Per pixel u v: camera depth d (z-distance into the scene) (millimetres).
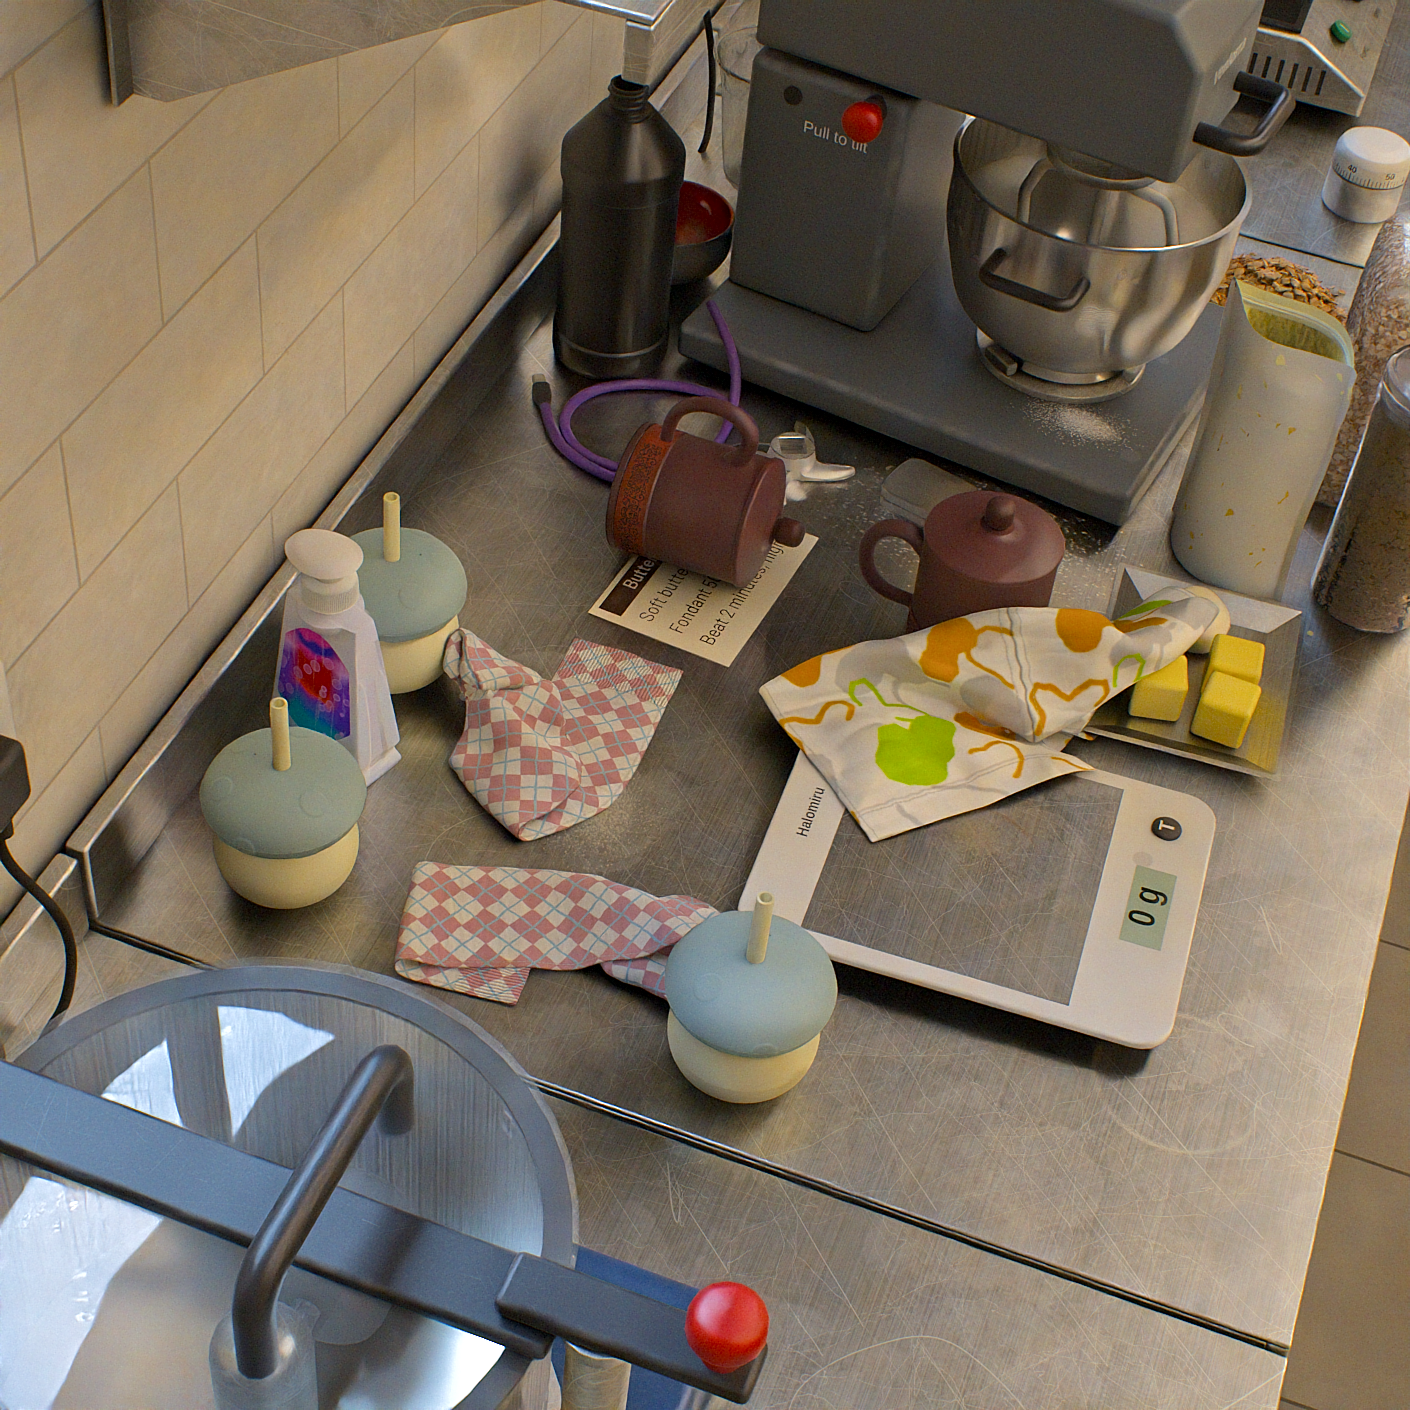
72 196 1083
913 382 1672
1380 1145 2384
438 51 1445
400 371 1555
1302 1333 2222
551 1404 921
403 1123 808
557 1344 945
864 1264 1198
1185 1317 1197
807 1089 1272
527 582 1541
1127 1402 1154
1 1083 806
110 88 1085
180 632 1350
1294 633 1548
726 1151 1245
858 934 1326
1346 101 2028
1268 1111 1286
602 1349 746
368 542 1420
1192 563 1595
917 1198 1229
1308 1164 1263
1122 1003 1306
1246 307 1521
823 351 1689
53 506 1159
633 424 1668
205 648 1392
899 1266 1199
